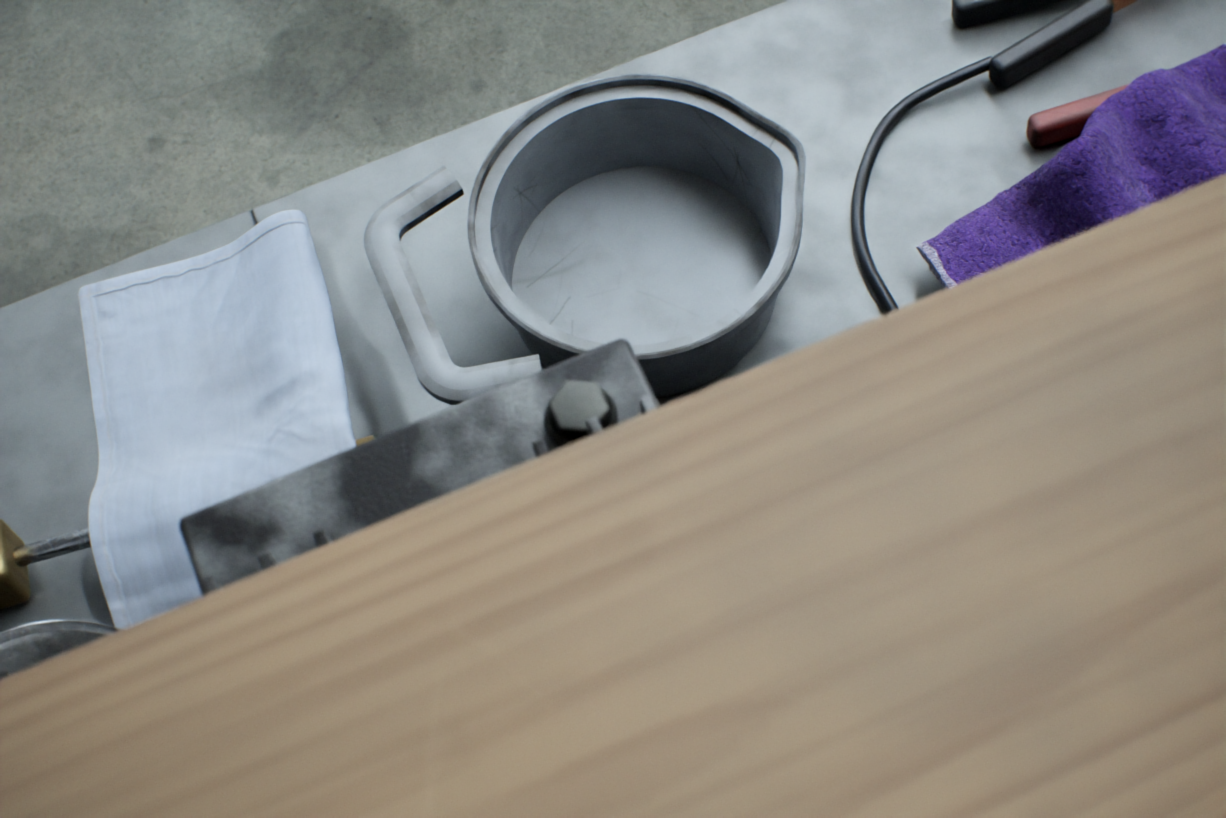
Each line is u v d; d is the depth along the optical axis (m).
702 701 0.295
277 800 0.293
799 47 0.940
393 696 0.299
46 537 0.852
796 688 0.294
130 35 2.105
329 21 2.090
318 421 0.825
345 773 0.294
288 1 2.108
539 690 0.297
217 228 0.919
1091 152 0.829
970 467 0.309
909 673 0.294
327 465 0.428
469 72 2.043
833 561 0.303
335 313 0.892
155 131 2.042
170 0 2.123
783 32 0.945
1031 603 0.297
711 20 2.048
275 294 0.879
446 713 0.297
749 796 0.287
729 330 0.803
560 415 0.420
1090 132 0.834
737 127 0.855
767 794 0.287
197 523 0.424
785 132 0.845
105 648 0.306
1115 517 0.303
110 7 2.125
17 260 1.982
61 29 2.117
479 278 0.829
